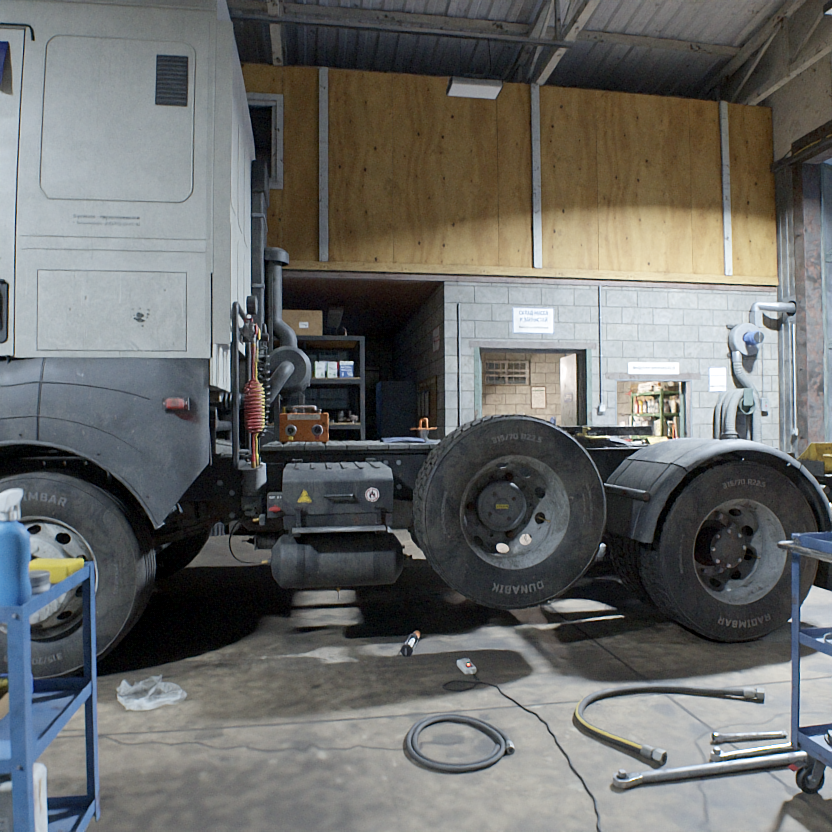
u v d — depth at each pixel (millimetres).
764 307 7870
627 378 7777
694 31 8029
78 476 3196
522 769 2297
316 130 7221
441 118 7445
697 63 8604
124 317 3074
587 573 5345
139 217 3090
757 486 3582
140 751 2428
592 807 2054
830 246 7799
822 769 2083
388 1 7413
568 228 7668
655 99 7865
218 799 2113
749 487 3576
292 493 3285
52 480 3079
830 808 2004
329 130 7243
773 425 8081
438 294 7780
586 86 9126
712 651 3464
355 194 7281
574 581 3402
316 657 3449
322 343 7853
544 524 3616
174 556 5117
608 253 7744
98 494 3119
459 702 2872
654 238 7839
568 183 7675
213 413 3786
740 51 8165
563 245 7656
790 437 7897
